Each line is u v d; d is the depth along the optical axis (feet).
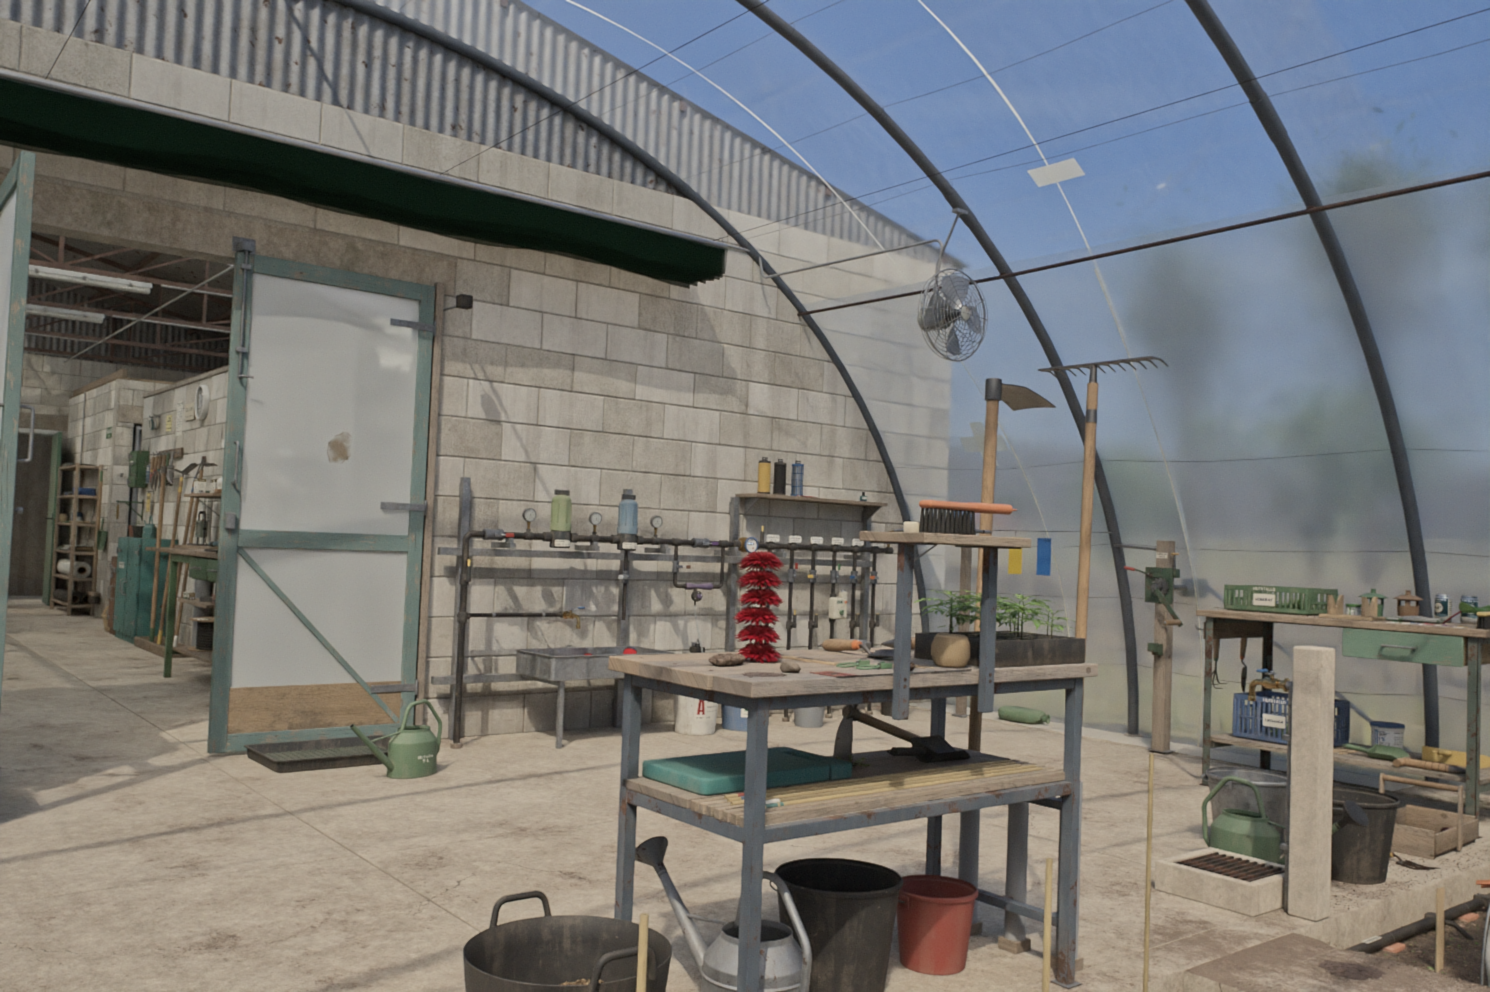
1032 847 13.530
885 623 25.583
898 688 7.834
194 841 12.376
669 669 7.802
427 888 11.054
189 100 16.888
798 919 7.670
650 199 21.829
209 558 24.336
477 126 19.769
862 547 23.888
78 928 9.597
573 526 20.766
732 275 23.016
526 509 19.168
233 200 17.256
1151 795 7.239
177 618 29.808
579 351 20.864
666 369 22.047
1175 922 10.913
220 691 16.948
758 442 23.400
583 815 14.236
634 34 18.305
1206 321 18.451
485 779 16.121
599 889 11.237
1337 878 12.578
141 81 16.500
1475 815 14.898
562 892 11.095
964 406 23.156
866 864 9.310
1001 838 13.904
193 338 51.080
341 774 16.077
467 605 19.509
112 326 48.939
